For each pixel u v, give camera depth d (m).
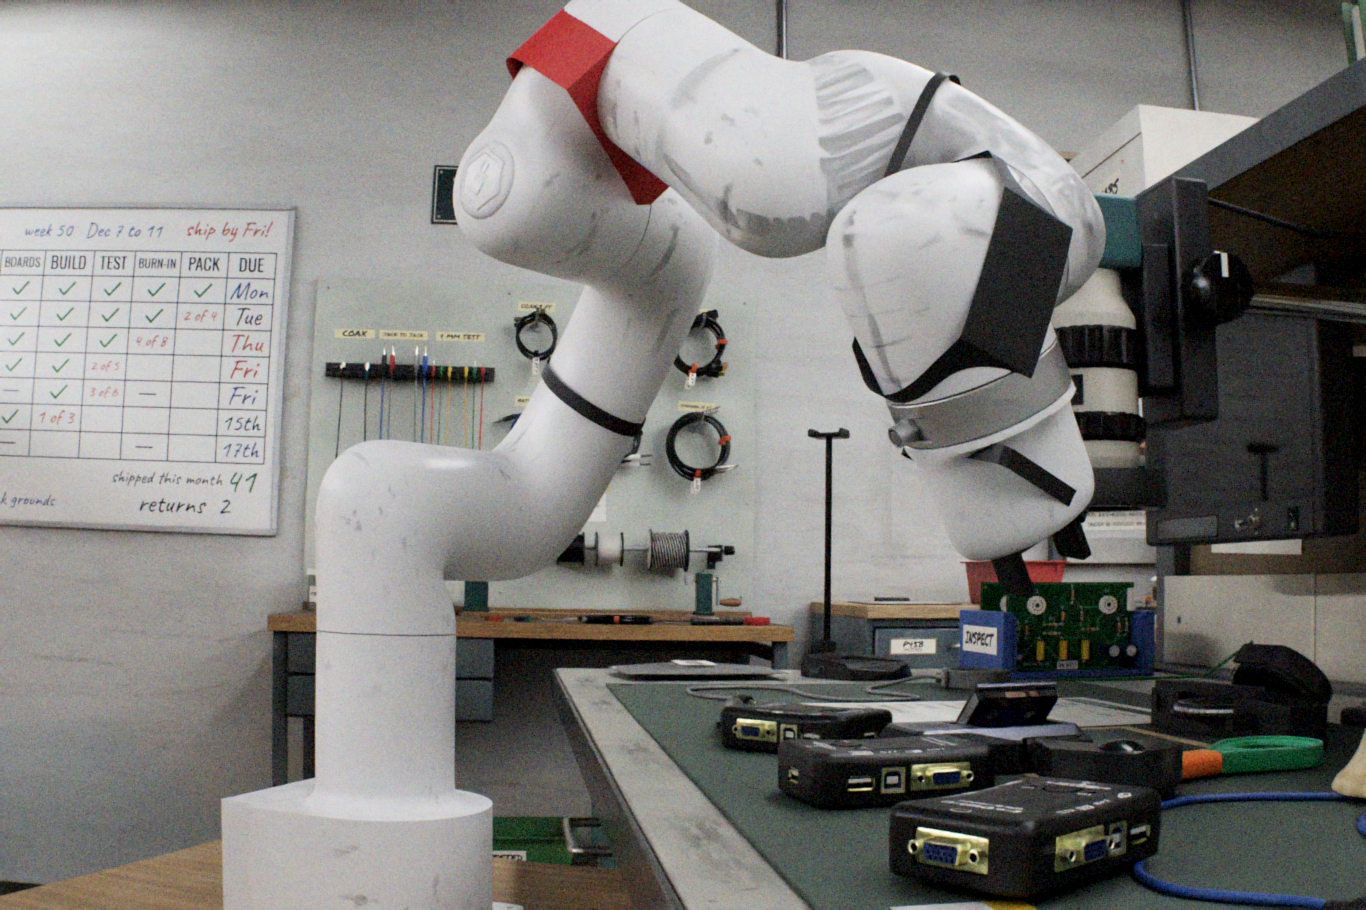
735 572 3.538
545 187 0.643
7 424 3.303
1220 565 1.522
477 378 3.451
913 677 1.276
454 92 3.582
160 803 3.276
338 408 3.429
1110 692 1.189
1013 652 1.405
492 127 0.664
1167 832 0.511
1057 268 0.517
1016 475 0.528
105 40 3.450
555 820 3.259
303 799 0.708
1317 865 0.431
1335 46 4.035
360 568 0.695
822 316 3.669
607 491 3.509
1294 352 1.043
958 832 0.414
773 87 0.563
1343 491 1.003
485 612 3.255
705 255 0.743
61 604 3.289
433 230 3.536
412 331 3.477
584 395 0.779
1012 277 0.506
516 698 3.445
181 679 3.319
